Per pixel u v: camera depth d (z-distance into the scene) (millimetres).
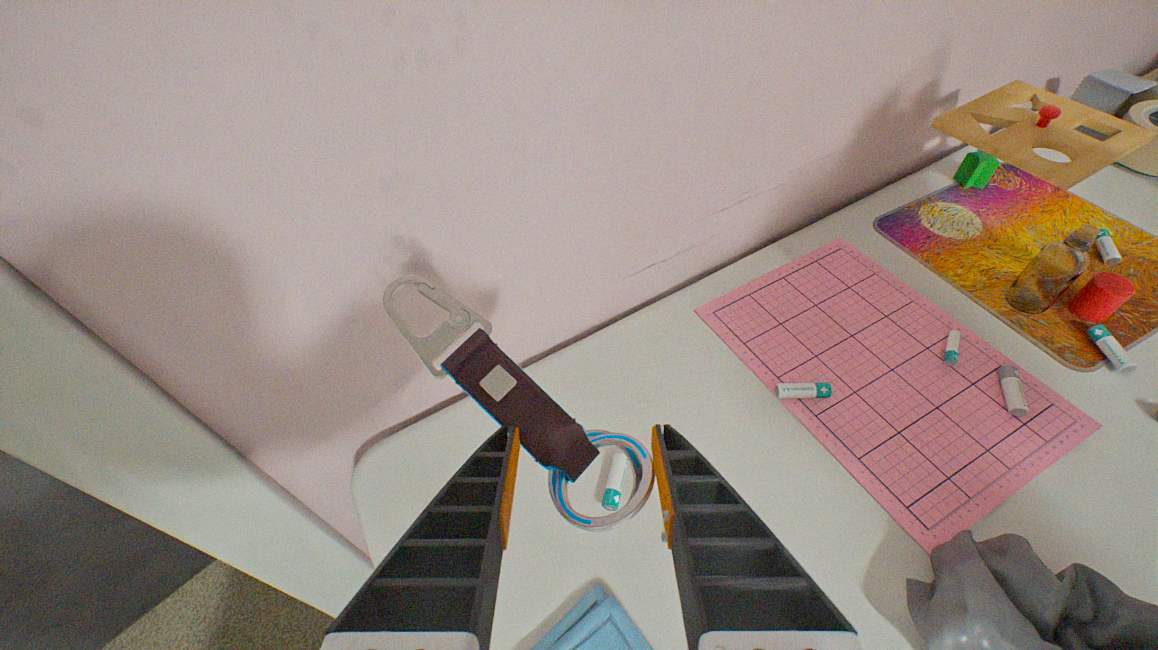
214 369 388
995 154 527
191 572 860
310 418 471
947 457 460
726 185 557
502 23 330
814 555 419
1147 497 431
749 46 446
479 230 429
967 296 575
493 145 384
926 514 431
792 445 479
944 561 385
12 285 277
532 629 399
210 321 362
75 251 294
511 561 431
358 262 391
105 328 329
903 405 494
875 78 567
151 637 1086
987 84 703
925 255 616
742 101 486
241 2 260
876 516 435
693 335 566
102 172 276
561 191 446
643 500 164
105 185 281
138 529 743
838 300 580
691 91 446
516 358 569
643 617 399
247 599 1121
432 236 409
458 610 129
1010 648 334
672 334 569
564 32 355
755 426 494
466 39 326
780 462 470
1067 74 812
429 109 343
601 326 613
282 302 380
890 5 503
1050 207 654
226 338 377
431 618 130
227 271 345
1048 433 468
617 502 445
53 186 270
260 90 288
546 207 449
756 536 142
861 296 582
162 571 814
